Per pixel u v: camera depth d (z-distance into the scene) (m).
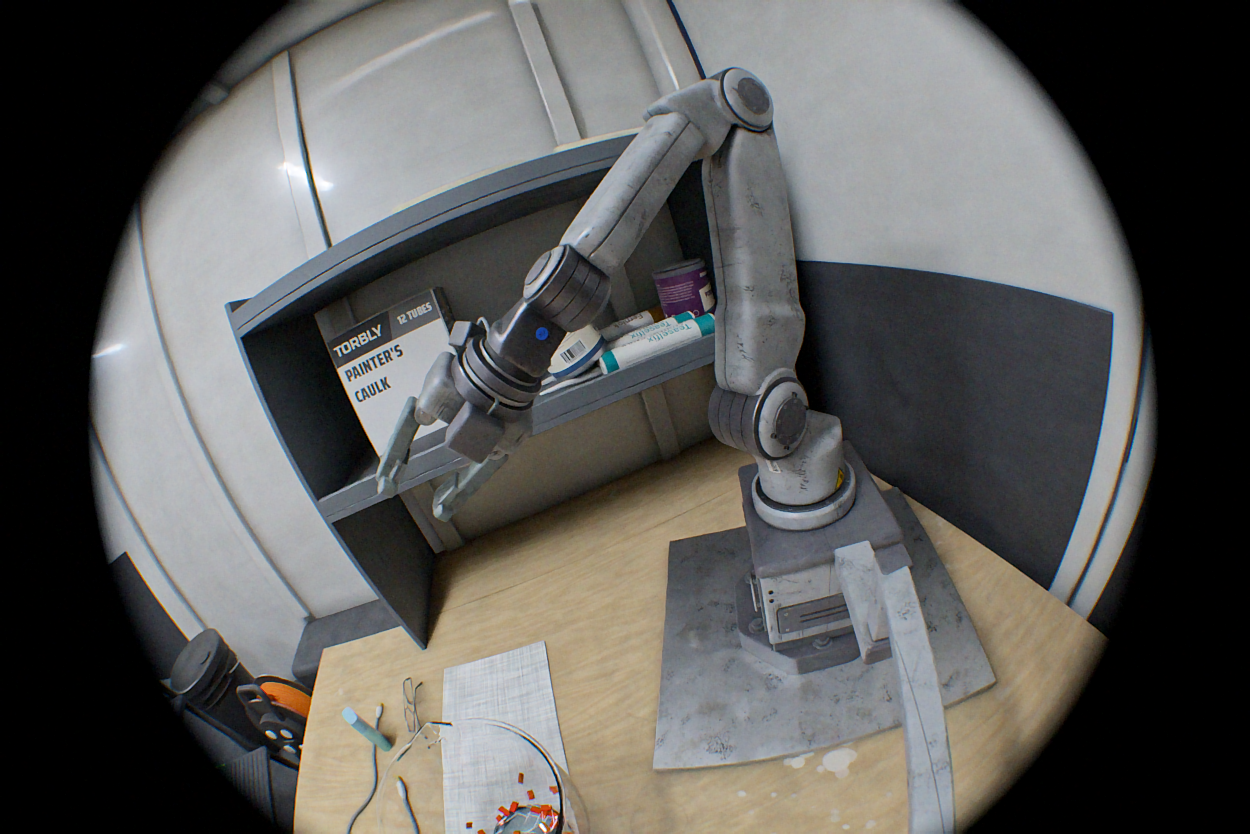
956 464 0.596
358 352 0.639
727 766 0.405
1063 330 0.316
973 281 0.443
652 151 0.276
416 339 0.664
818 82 0.518
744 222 0.335
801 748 0.384
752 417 0.373
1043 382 0.374
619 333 0.909
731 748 0.419
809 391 0.995
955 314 0.501
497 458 0.355
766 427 0.373
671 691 0.528
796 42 0.494
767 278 0.358
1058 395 0.351
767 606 0.442
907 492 0.753
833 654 0.458
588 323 0.296
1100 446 0.291
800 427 0.391
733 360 0.381
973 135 0.323
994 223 0.367
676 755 0.432
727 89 0.291
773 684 0.485
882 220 0.569
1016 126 0.251
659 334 0.733
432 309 0.657
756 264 0.348
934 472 0.658
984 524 0.551
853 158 0.555
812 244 0.770
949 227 0.447
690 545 0.796
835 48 0.436
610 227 0.273
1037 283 0.337
